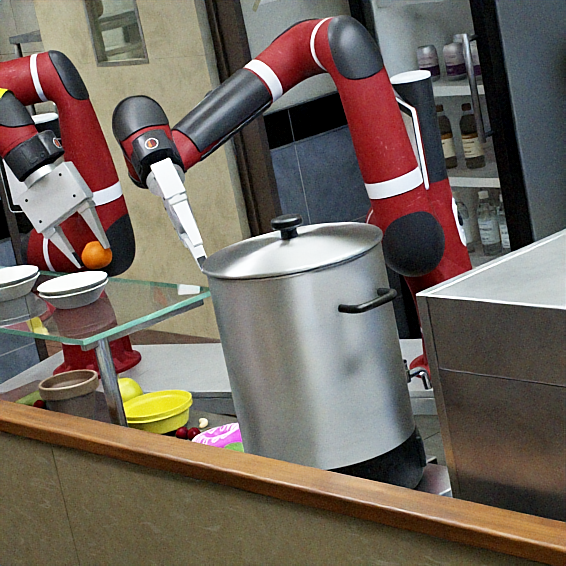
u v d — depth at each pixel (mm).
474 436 1775
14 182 3876
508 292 1712
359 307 2118
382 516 1798
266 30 5420
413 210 3129
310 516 1907
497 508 1728
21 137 3166
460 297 1730
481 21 5068
